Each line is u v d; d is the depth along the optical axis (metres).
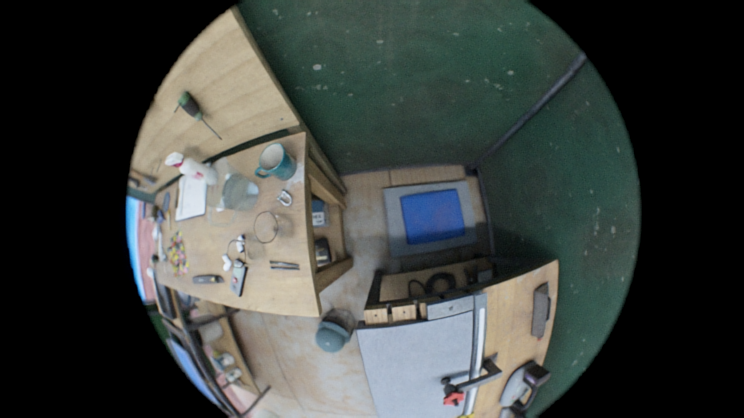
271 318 1.257
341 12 0.237
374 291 0.746
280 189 0.513
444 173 1.438
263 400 1.044
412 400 0.431
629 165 0.156
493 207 1.190
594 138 0.305
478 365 0.439
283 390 1.111
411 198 1.269
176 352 0.400
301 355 1.208
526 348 0.478
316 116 0.653
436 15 0.253
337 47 0.353
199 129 0.323
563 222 0.557
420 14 0.256
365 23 0.284
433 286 1.115
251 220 0.499
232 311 1.142
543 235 0.702
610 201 0.280
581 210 0.443
